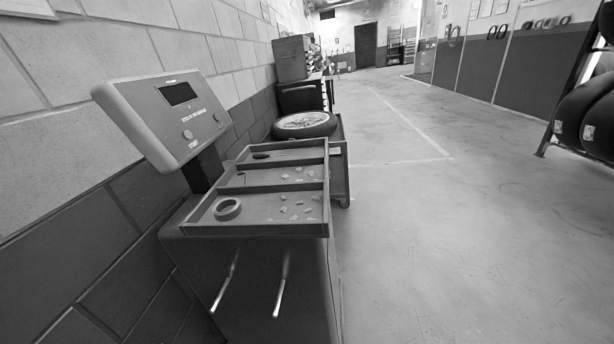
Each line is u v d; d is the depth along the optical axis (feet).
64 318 1.483
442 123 9.860
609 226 4.047
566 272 3.467
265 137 5.827
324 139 2.578
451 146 7.798
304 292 1.813
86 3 1.783
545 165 5.956
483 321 3.078
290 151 2.635
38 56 1.460
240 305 2.082
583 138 5.001
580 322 2.894
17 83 1.351
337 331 2.274
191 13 3.189
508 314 3.102
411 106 13.041
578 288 3.244
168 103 1.628
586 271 3.432
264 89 6.443
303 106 7.359
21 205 1.326
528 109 8.687
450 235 4.449
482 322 3.069
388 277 3.878
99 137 1.798
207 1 3.658
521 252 3.882
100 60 1.857
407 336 3.069
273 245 1.560
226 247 1.649
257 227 1.391
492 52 10.331
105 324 1.732
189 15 3.138
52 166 1.485
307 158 2.180
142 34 2.305
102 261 1.745
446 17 13.926
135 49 2.206
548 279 3.420
